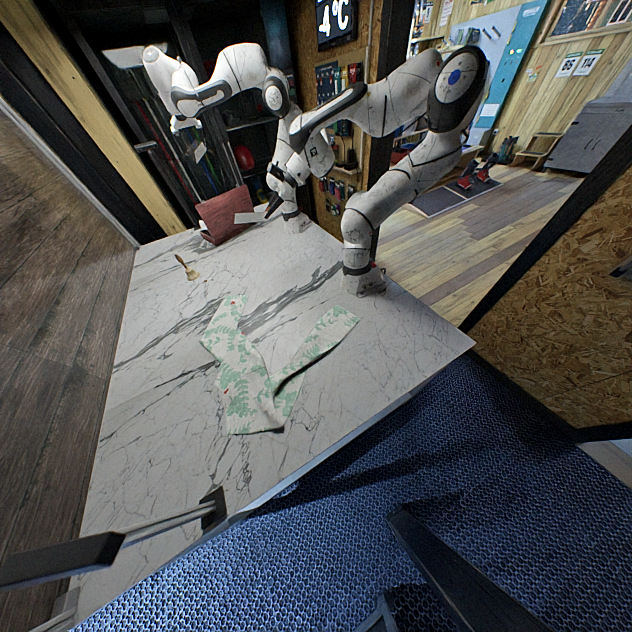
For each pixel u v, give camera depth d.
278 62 1.530
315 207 2.640
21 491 0.433
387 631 0.638
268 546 1.009
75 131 1.237
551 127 3.314
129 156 1.386
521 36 3.111
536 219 2.508
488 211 2.777
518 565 0.876
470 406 1.286
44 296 0.681
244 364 0.724
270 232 1.383
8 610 0.355
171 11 1.171
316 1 1.236
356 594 0.882
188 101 0.771
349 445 1.240
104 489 0.538
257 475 0.514
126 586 0.421
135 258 1.395
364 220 0.573
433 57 0.421
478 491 1.038
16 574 0.209
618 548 0.873
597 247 0.739
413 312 0.783
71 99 1.140
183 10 1.189
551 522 0.938
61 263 0.809
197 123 0.967
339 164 1.657
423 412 1.312
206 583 0.964
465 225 2.628
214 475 0.526
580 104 2.992
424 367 0.638
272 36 1.432
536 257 0.898
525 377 1.194
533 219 2.516
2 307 0.557
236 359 0.740
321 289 0.939
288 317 0.852
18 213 0.738
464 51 0.360
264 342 0.783
